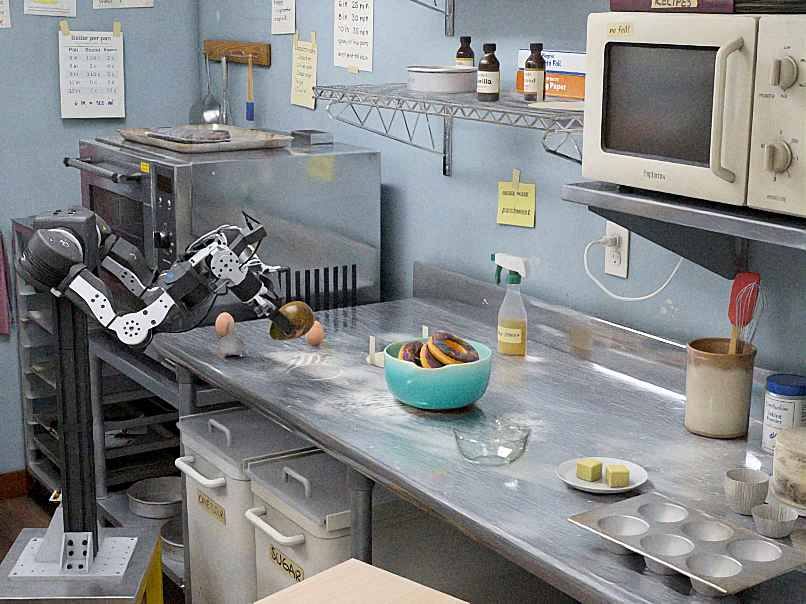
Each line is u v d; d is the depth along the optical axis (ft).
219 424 9.654
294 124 13.153
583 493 6.926
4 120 13.871
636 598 5.719
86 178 12.014
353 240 11.301
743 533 6.133
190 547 10.203
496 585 9.144
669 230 7.911
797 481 6.692
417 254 11.503
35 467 14.380
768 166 6.148
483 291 10.472
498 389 8.750
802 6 6.764
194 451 9.850
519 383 8.890
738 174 6.431
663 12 6.957
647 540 6.092
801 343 7.968
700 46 6.552
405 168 11.506
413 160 11.382
